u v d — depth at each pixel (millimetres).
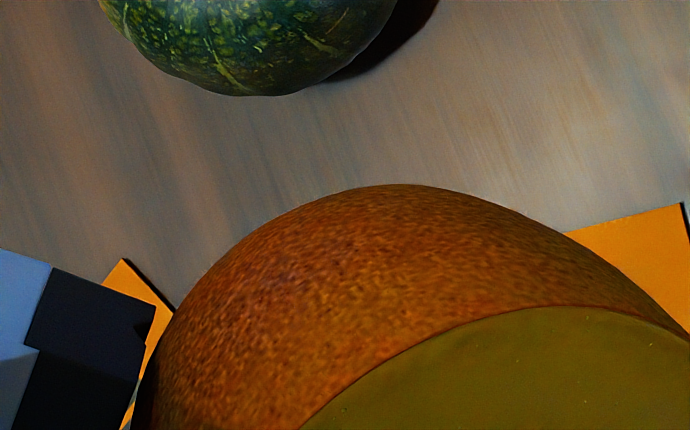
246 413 144
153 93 451
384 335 142
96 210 459
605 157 406
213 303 155
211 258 447
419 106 423
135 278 453
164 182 451
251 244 160
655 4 400
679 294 399
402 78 425
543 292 146
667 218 399
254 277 154
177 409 151
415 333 141
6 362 149
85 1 458
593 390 152
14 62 467
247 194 442
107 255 459
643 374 153
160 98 451
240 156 442
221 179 445
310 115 434
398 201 158
